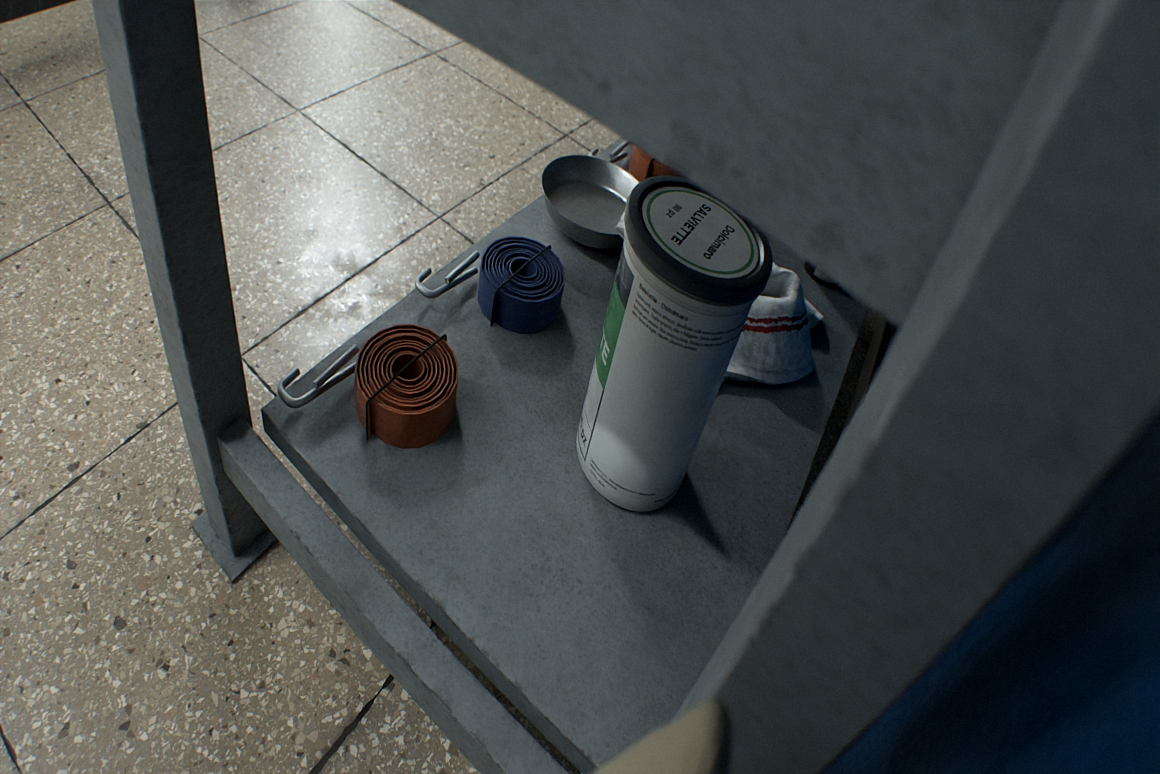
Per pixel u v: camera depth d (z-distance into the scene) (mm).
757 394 689
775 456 638
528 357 654
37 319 764
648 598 514
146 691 537
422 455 556
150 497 654
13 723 490
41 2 1073
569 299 723
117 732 510
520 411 608
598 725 444
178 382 516
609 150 957
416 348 581
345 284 916
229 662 572
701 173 216
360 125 1192
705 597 524
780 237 207
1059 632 186
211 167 424
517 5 233
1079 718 157
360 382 555
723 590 531
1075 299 114
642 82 215
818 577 183
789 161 195
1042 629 197
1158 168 97
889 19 160
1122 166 100
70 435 675
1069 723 160
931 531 154
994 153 144
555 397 628
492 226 1068
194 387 494
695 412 497
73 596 570
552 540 530
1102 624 165
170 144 388
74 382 719
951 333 133
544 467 574
